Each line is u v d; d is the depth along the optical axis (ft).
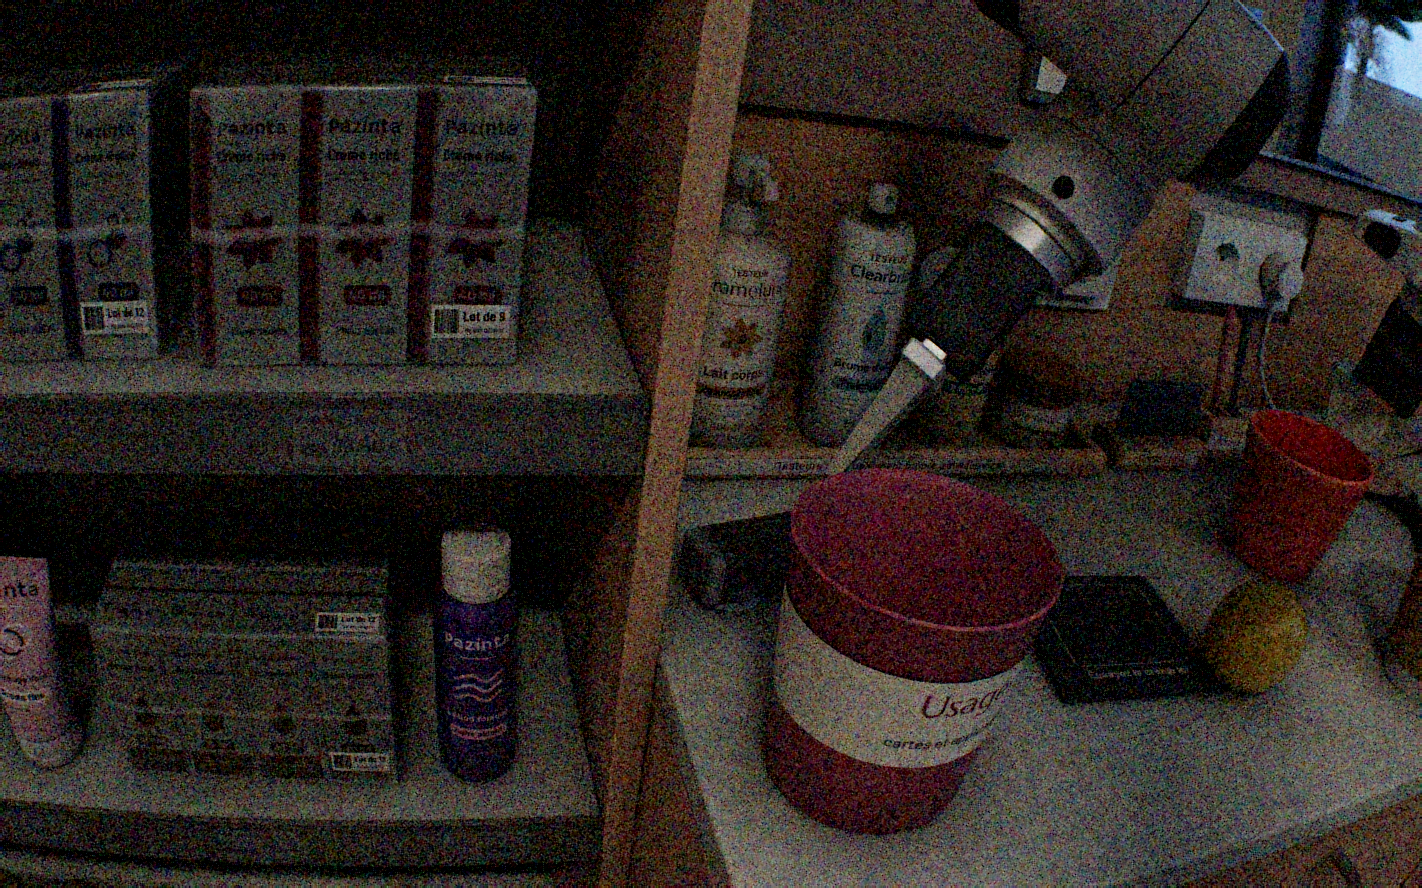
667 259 1.427
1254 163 2.644
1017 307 1.737
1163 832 1.480
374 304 1.463
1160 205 2.689
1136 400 2.566
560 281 1.907
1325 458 2.278
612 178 1.860
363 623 1.779
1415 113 2.645
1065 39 1.472
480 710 1.890
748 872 1.353
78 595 2.222
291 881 2.711
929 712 1.288
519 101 1.371
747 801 1.473
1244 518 2.235
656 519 1.612
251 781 1.868
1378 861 1.894
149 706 1.727
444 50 2.019
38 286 1.315
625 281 1.721
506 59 1.591
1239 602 1.762
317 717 1.827
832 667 1.308
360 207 1.385
